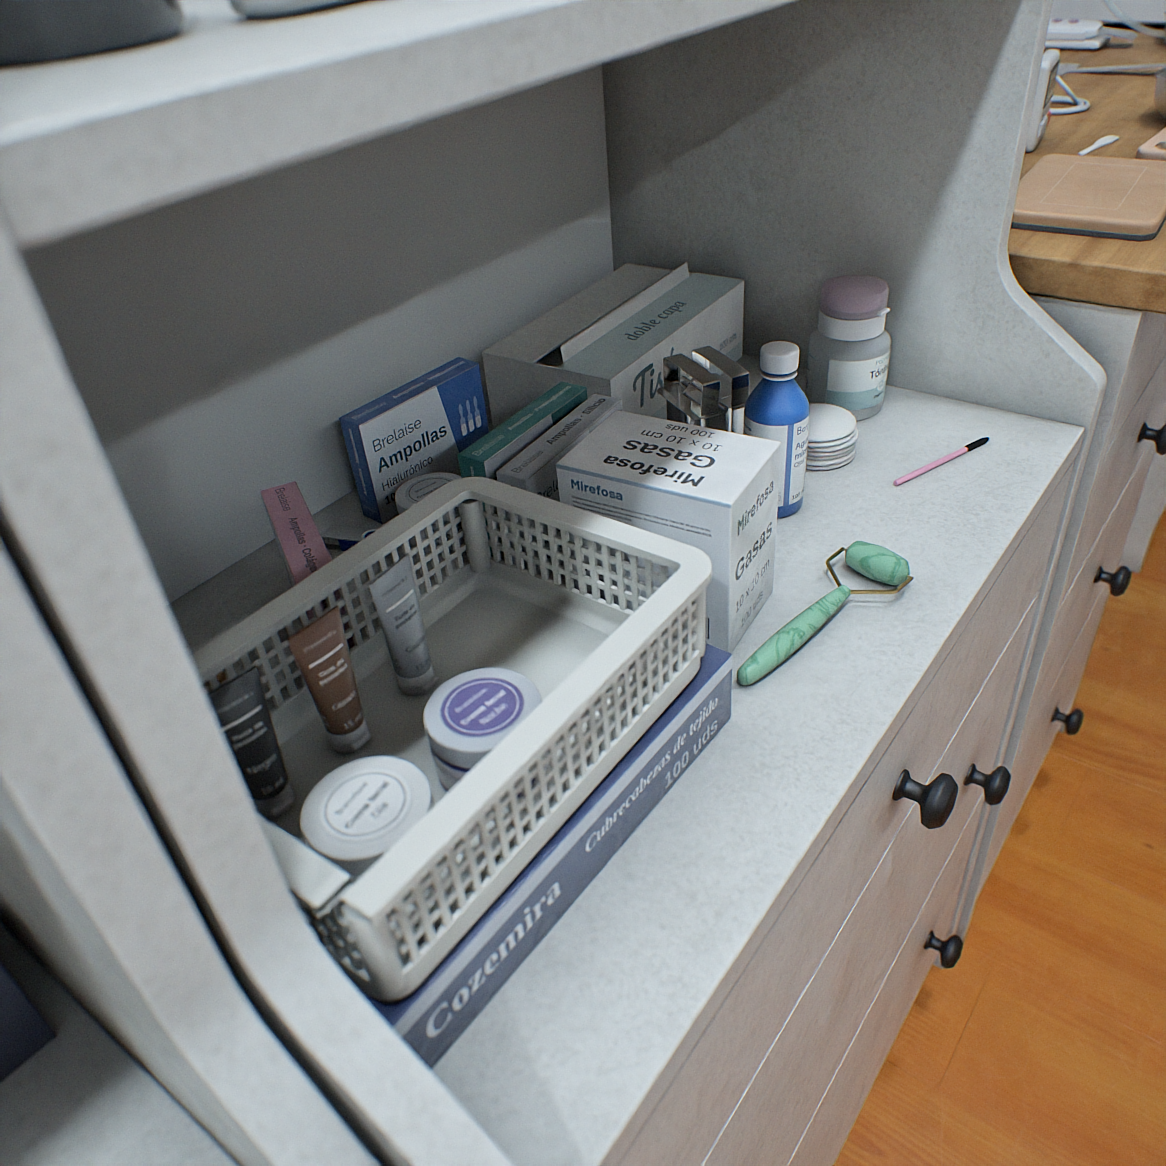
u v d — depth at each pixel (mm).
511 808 364
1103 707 1492
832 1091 766
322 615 412
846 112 712
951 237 713
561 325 781
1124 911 1214
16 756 208
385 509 688
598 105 824
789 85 726
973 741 782
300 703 463
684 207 835
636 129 823
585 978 400
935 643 547
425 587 513
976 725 767
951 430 737
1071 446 706
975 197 689
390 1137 294
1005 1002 1132
